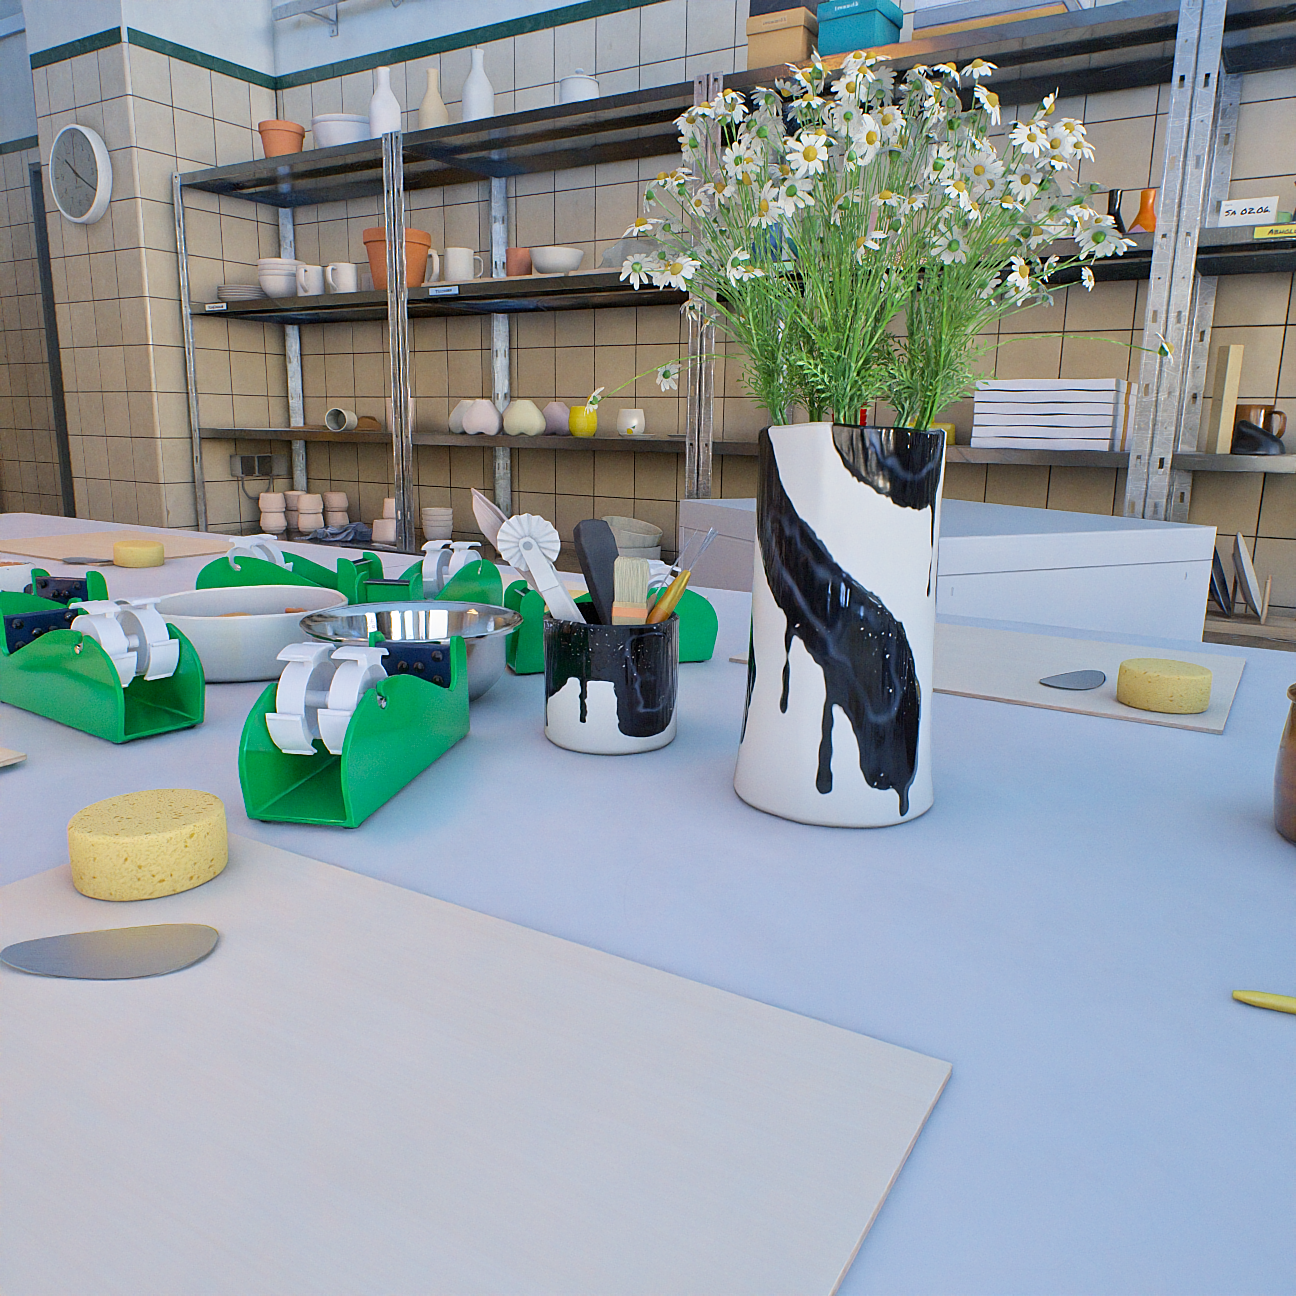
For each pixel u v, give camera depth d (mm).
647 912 461
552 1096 328
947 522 1610
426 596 1057
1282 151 2192
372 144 2932
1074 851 536
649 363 3097
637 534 2860
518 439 2834
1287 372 2254
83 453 3767
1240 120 2221
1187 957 429
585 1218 278
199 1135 307
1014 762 678
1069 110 2391
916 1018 382
